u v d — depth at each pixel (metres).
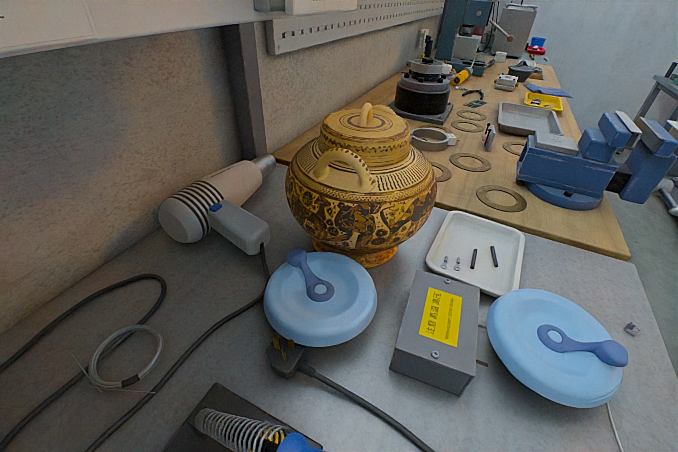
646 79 2.705
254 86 0.573
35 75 0.323
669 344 1.315
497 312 0.349
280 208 0.583
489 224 0.538
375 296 0.369
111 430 0.282
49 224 0.379
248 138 0.624
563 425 0.303
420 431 0.298
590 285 0.454
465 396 0.325
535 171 0.634
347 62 1.001
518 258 0.467
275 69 0.688
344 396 0.322
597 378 0.291
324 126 0.387
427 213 0.405
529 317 0.355
